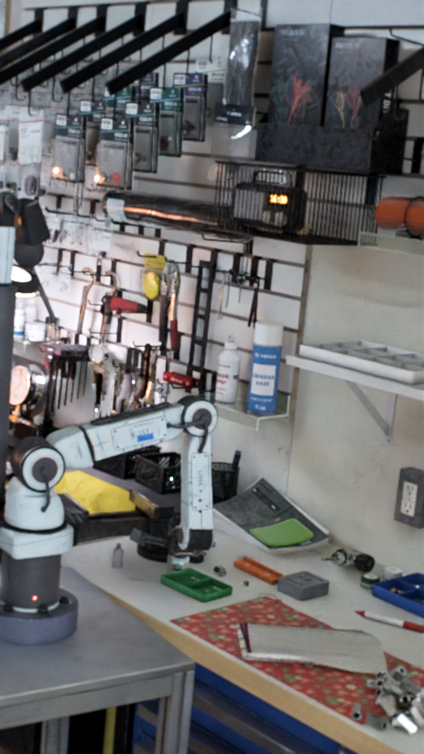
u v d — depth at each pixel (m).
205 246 2.963
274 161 2.593
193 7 2.925
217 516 2.750
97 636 1.995
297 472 2.777
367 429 2.608
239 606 2.275
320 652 2.063
